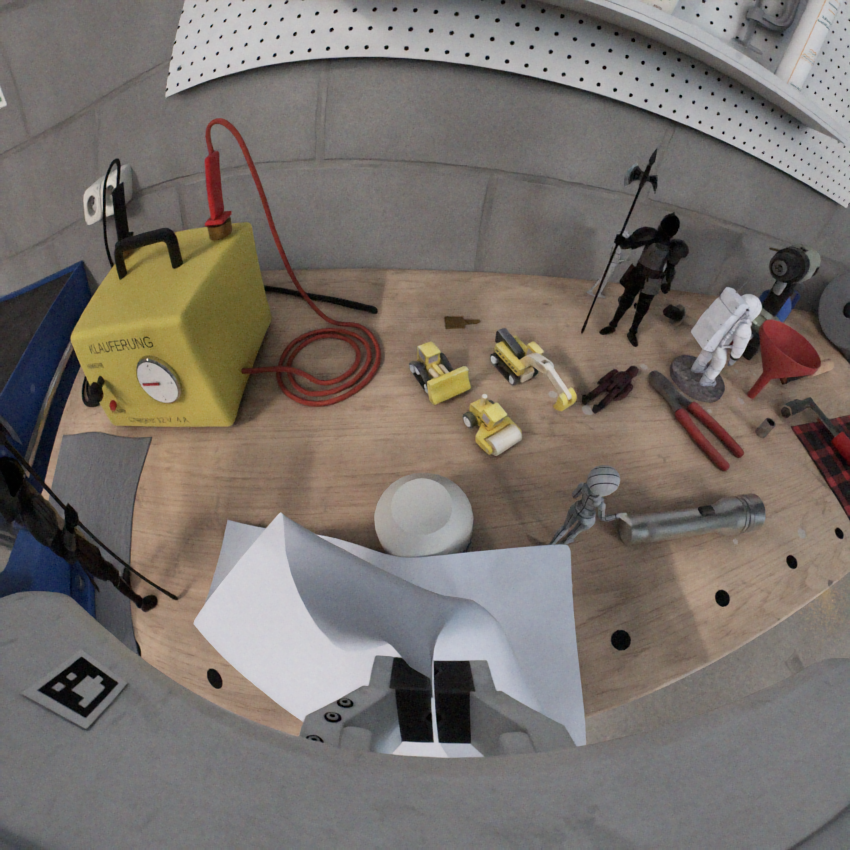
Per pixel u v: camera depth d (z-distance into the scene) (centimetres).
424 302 49.9
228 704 11.1
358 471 30.5
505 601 24.4
